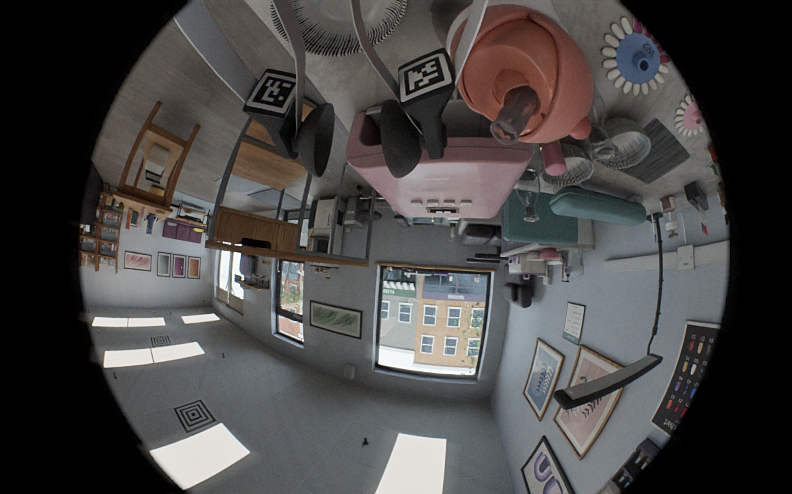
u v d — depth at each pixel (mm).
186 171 1181
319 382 2307
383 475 821
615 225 528
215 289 3800
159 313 1595
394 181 222
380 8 64
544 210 629
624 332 375
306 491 429
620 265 476
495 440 1196
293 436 1068
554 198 316
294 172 919
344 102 195
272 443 839
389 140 64
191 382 891
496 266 2310
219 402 955
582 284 806
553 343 1007
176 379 699
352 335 2596
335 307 2696
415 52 120
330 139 95
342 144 1351
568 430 431
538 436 668
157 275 1832
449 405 2037
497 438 1222
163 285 2024
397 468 926
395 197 277
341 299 2716
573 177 238
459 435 1398
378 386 2417
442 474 829
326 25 74
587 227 729
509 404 1381
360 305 2640
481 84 59
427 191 245
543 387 921
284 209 3277
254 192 2287
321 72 139
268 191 2285
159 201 479
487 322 2326
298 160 830
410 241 2601
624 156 125
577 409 468
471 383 2151
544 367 1014
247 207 3060
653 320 214
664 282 190
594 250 712
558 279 1109
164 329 1331
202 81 317
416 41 106
